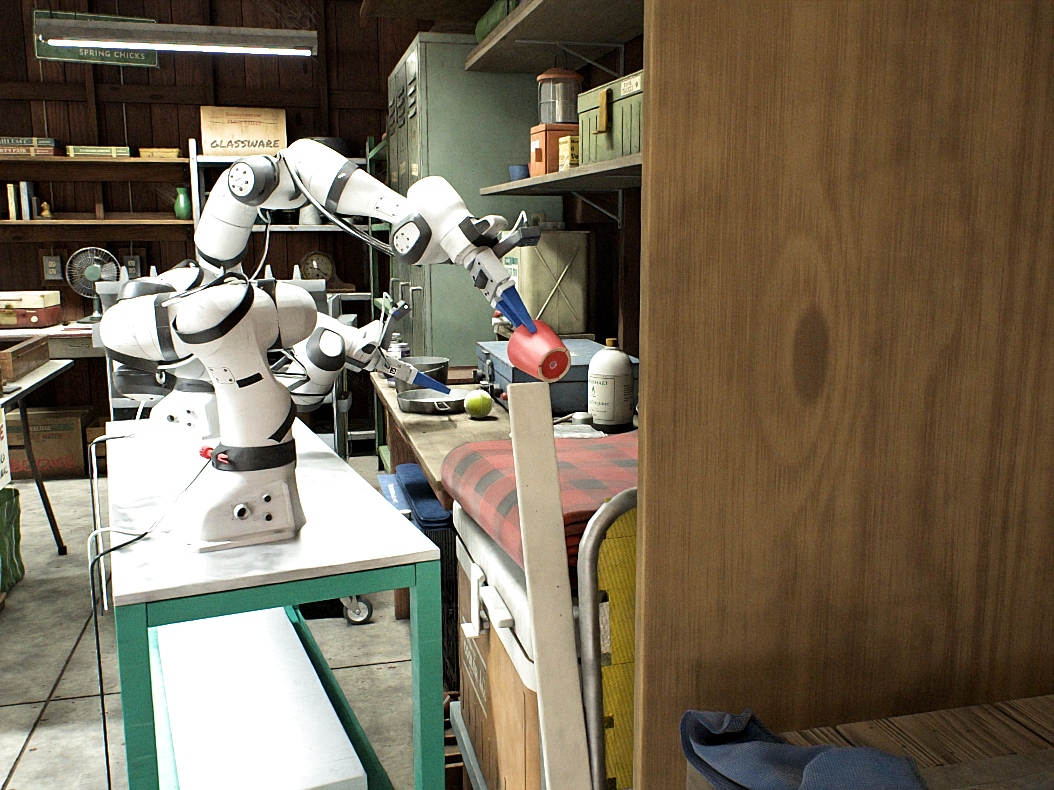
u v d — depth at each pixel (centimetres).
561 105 254.0
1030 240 80.3
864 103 74.6
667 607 77.4
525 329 187.3
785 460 77.9
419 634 144.1
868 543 81.1
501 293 185.8
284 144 505.1
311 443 215.9
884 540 81.5
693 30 70.3
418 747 148.1
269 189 202.4
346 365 209.7
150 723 129.9
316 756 168.9
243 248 219.6
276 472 150.0
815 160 74.4
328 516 160.2
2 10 505.1
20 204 504.3
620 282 262.5
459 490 145.2
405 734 238.5
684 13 70.0
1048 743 70.4
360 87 555.4
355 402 583.5
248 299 142.6
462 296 308.0
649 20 69.9
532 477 105.0
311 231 561.2
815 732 71.4
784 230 74.7
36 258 527.8
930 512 82.2
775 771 62.6
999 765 66.5
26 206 496.2
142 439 220.8
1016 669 87.2
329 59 548.8
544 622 102.3
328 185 198.5
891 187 76.4
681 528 76.5
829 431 78.5
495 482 134.9
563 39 244.8
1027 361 82.2
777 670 80.9
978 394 81.5
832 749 57.2
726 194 73.0
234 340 140.9
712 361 74.9
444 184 190.1
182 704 187.8
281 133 503.8
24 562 364.8
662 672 78.2
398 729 240.9
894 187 76.4
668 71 70.4
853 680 83.0
